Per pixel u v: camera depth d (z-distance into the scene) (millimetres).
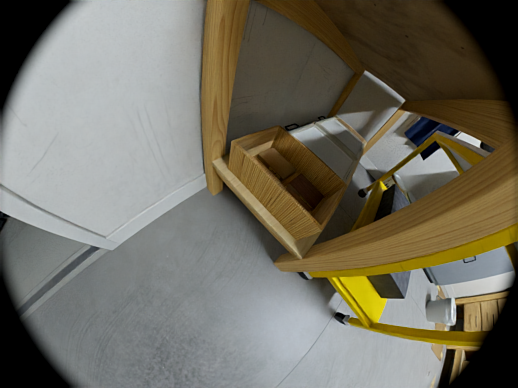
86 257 297
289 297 469
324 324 421
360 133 1041
